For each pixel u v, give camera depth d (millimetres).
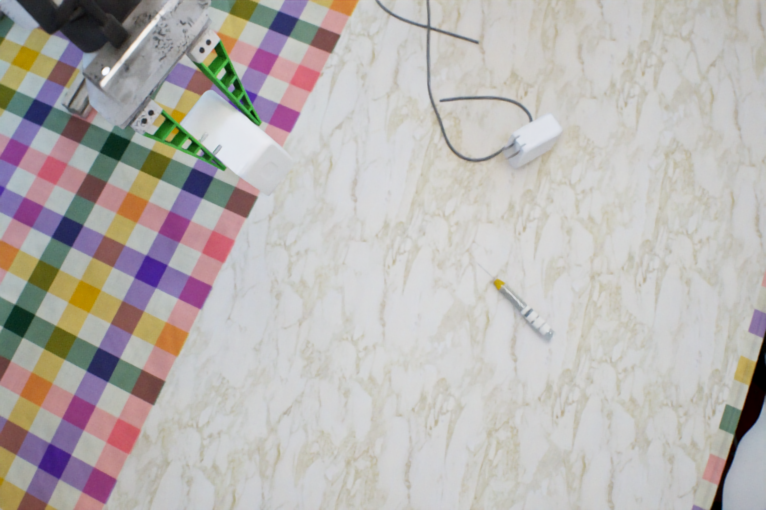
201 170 876
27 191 873
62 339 824
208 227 857
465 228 850
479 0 931
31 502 776
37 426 798
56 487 780
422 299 829
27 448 792
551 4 928
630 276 831
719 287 826
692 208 852
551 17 923
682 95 891
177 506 773
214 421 797
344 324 823
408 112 890
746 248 837
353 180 868
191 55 472
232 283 838
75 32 403
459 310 825
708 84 895
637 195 857
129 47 380
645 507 763
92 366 815
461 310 825
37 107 903
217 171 875
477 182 865
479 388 801
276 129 888
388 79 903
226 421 796
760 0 928
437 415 794
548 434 786
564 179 864
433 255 842
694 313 818
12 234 859
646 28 917
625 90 894
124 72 384
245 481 779
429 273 837
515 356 810
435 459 782
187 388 807
